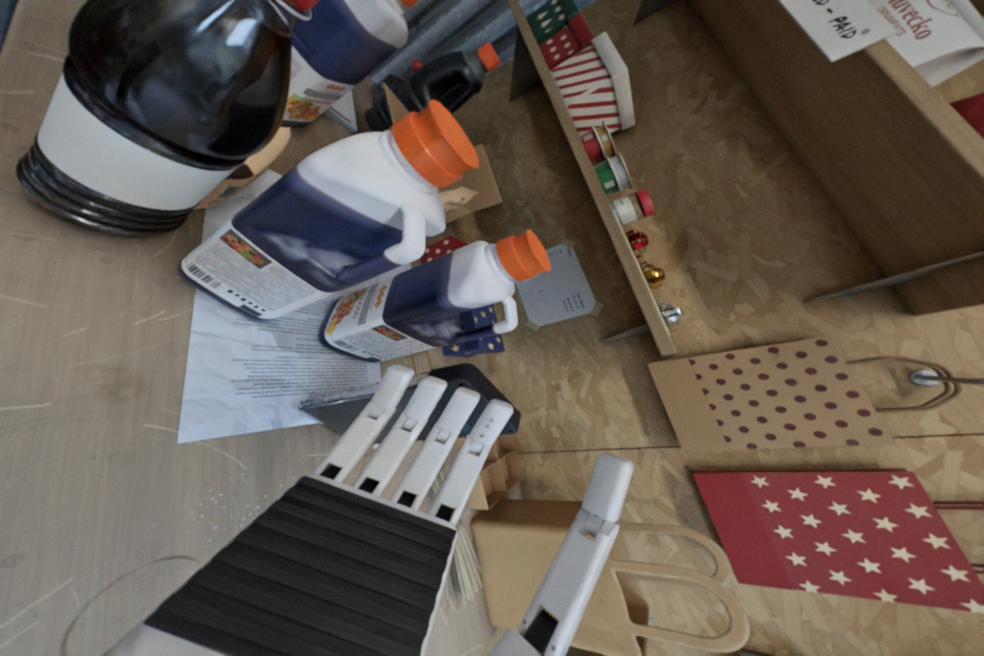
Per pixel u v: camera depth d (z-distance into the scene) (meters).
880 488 0.374
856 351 0.424
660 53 0.617
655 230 0.573
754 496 0.428
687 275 0.537
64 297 0.217
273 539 0.105
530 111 0.751
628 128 0.626
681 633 0.327
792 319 0.461
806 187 0.476
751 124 0.523
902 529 0.361
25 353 0.196
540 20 0.610
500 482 0.529
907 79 0.303
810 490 0.403
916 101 0.298
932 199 0.319
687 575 0.332
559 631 0.100
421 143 0.188
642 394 0.544
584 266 0.629
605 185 0.521
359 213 0.211
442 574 0.112
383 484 0.147
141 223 0.238
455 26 0.738
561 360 0.623
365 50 0.359
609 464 0.128
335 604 0.093
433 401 0.164
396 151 0.200
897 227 0.371
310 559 0.102
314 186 0.184
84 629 0.178
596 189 0.463
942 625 0.358
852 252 0.440
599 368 0.585
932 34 0.335
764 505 0.422
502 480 0.528
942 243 0.328
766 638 0.426
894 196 0.358
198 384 0.260
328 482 0.135
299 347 0.344
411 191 0.214
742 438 0.443
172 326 0.260
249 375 0.294
